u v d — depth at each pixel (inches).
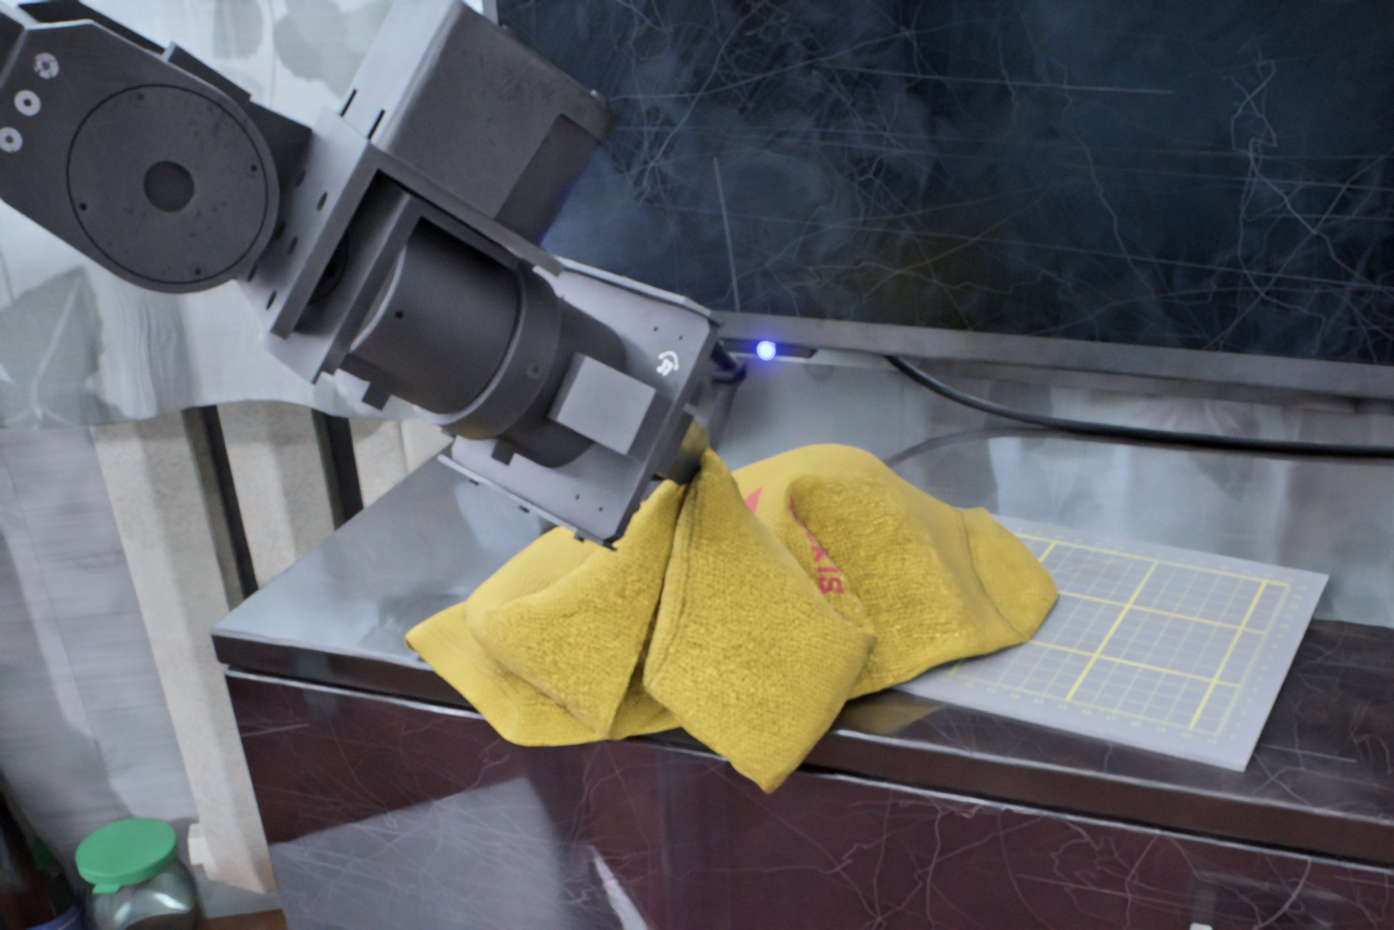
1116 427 33.44
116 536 52.39
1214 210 27.19
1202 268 27.80
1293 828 22.09
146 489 46.29
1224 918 23.36
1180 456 32.51
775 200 29.72
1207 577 27.59
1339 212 26.54
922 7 26.94
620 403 20.16
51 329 38.24
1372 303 27.17
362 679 26.63
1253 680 24.56
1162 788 22.46
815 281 30.36
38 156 16.16
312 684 27.19
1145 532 29.47
